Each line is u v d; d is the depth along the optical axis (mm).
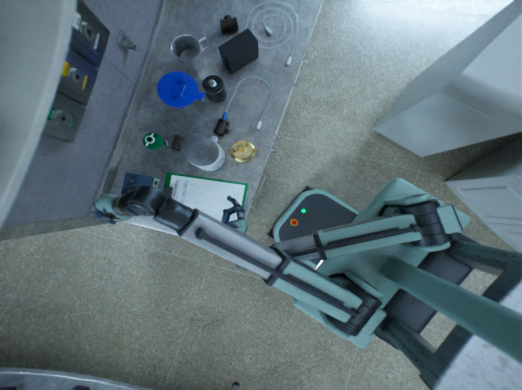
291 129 2124
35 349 2124
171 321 2114
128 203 647
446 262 996
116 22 980
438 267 996
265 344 2102
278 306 2105
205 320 2111
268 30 1235
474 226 2095
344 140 2117
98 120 1039
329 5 2134
